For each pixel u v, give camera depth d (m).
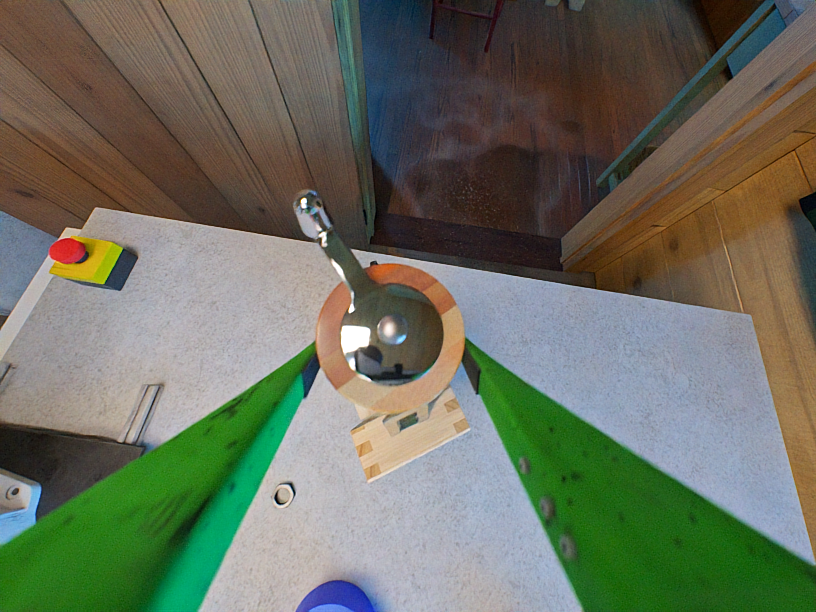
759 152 0.715
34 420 0.426
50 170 0.687
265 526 0.405
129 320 0.482
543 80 1.861
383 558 0.403
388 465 0.255
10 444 0.393
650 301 0.565
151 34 0.495
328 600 0.352
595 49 2.007
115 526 0.051
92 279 0.449
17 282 0.939
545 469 0.068
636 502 0.058
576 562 0.055
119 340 0.471
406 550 0.407
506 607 0.395
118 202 0.813
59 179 0.713
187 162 0.736
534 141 1.681
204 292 0.507
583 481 0.063
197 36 0.509
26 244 0.948
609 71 1.939
